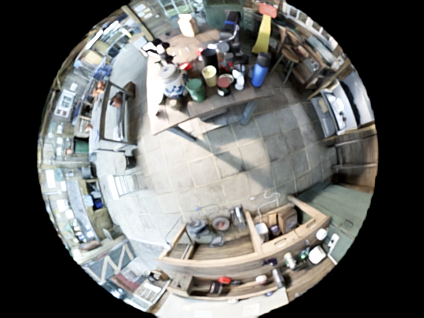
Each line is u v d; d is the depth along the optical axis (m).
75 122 1.305
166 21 0.928
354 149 0.444
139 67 1.848
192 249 1.173
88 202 1.244
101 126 0.923
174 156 1.501
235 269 0.449
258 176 1.291
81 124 1.460
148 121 1.622
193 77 0.650
